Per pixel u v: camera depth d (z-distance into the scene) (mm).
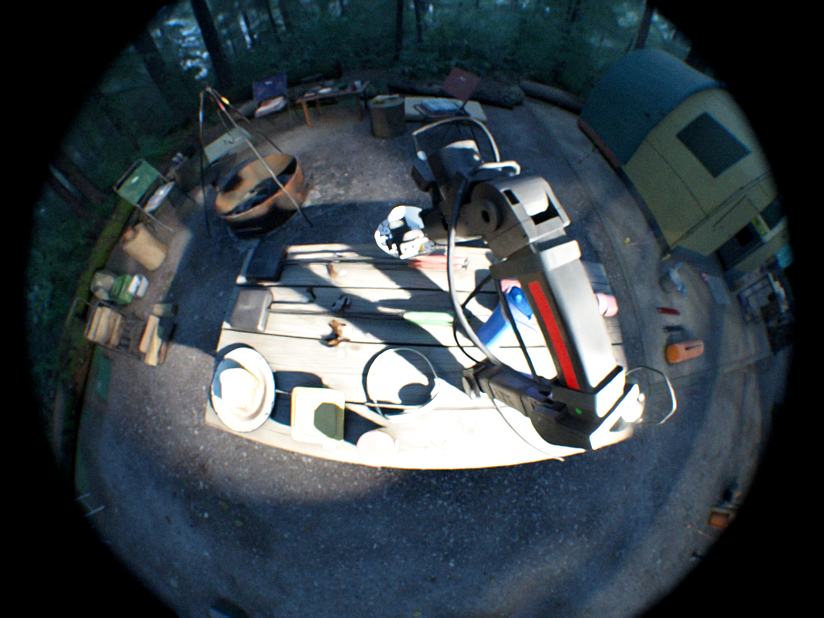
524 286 212
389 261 755
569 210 1887
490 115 2696
